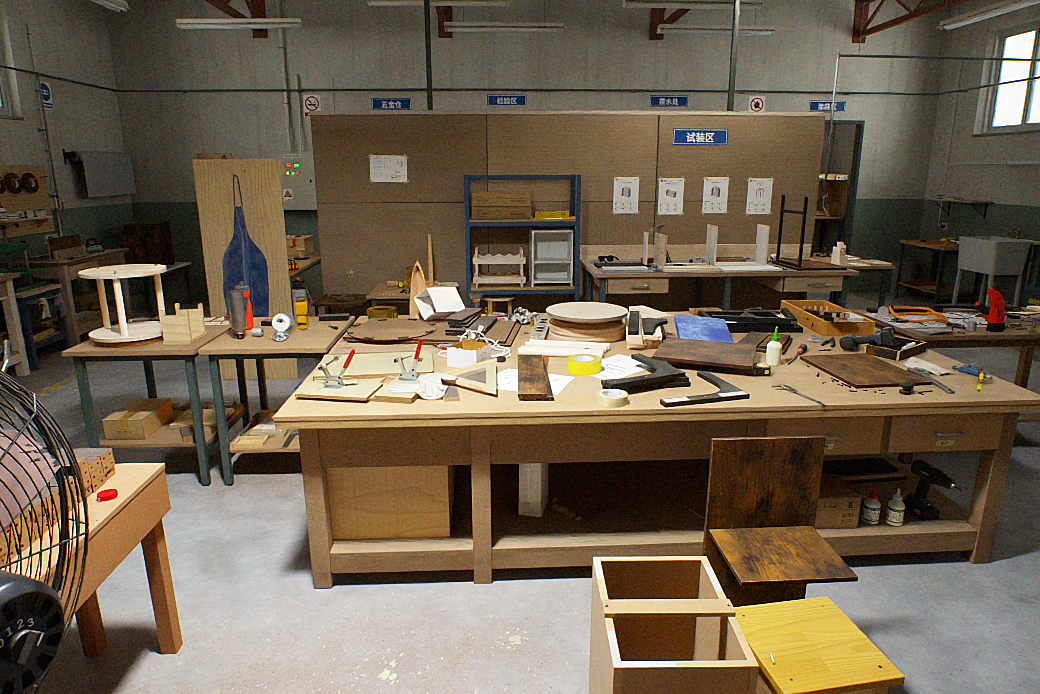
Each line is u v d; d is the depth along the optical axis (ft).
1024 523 9.389
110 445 10.518
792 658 4.938
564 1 24.244
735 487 6.503
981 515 8.256
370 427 7.319
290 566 8.478
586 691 6.413
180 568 8.419
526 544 8.100
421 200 17.506
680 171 17.659
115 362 17.669
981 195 23.626
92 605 6.766
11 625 2.178
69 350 9.947
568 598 7.836
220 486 10.649
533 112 17.077
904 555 8.646
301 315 11.167
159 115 24.508
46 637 2.311
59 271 18.192
